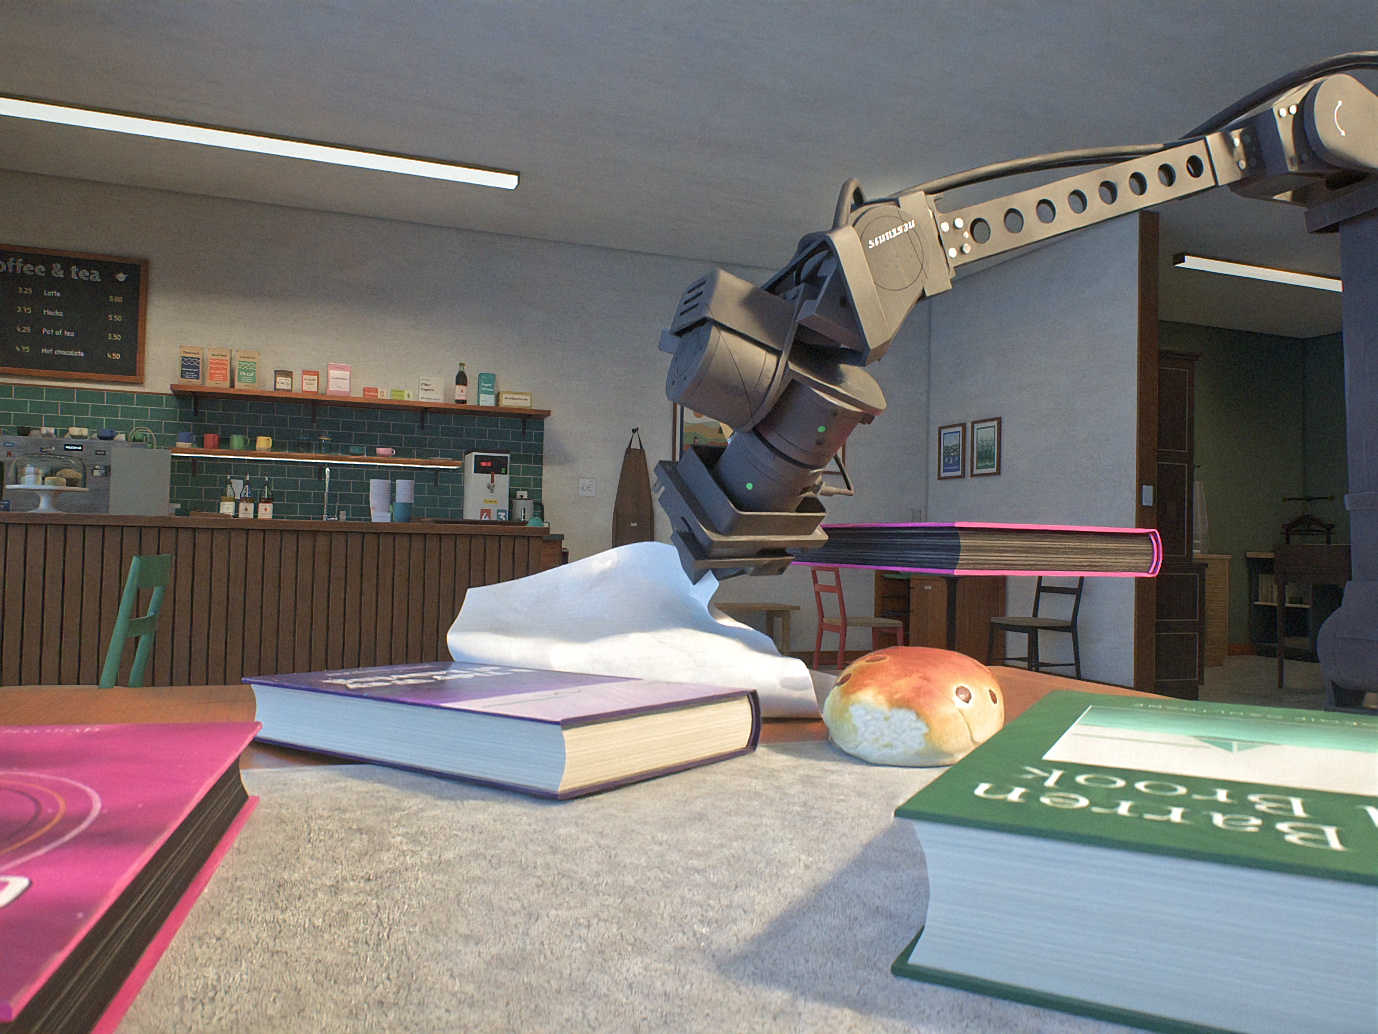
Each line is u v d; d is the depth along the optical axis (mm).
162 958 243
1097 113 4697
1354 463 803
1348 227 803
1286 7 3753
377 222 6494
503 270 6776
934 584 6987
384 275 6503
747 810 391
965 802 249
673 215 6305
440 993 228
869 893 300
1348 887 204
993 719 499
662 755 444
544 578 729
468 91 4622
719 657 618
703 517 618
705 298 569
